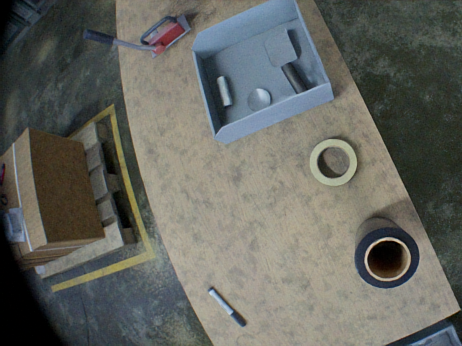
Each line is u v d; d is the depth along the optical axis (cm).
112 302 145.9
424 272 72.7
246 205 76.2
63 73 178.1
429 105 169.3
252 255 73.8
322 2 182.0
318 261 73.5
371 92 170.9
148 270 151.7
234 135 75.4
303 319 70.5
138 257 153.0
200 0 88.0
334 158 78.4
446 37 177.0
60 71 178.6
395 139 166.0
